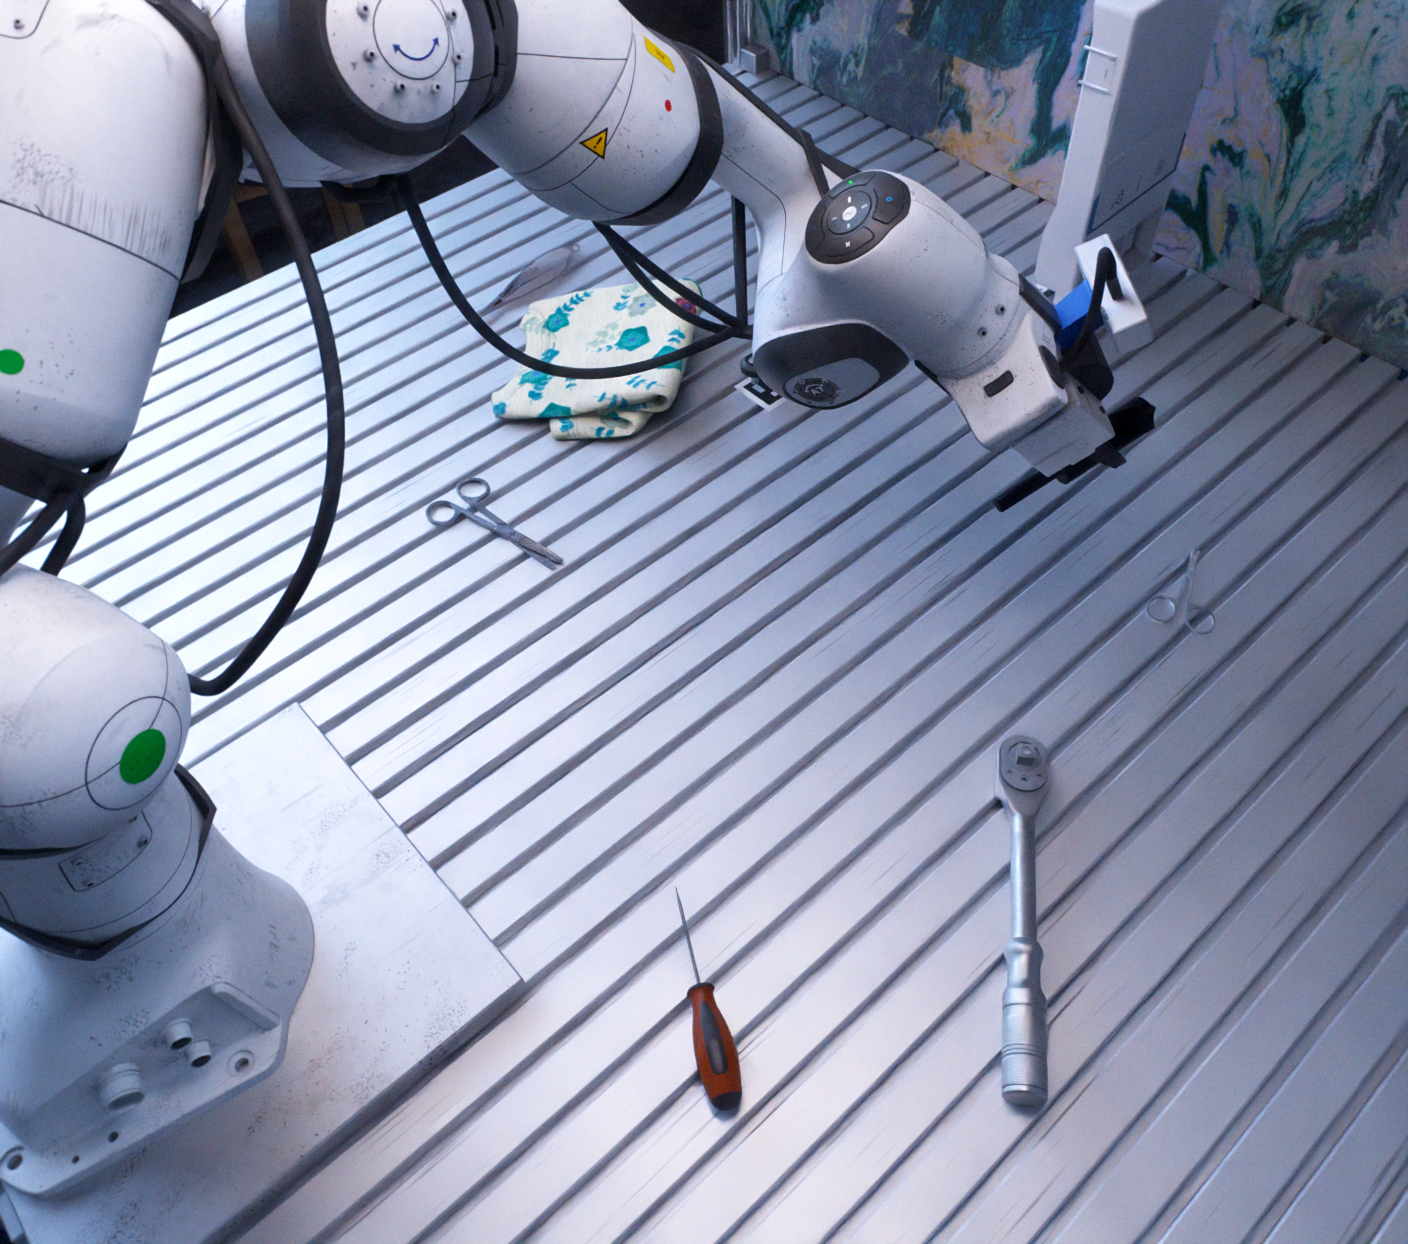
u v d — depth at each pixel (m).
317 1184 0.688
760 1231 0.663
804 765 0.873
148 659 0.471
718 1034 0.709
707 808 0.839
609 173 0.640
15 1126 0.655
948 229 0.724
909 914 0.782
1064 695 0.891
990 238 1.282
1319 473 1.032
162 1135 0.694
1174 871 0.804
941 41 1.318
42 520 0.483
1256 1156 0.679
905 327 0.756
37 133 0.450
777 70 1.544
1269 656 0.907
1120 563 0.989
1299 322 1.168
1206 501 1.015
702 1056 0.704
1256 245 1.162
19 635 0.445
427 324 1.220
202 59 0.511
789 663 0.935
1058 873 0.797
